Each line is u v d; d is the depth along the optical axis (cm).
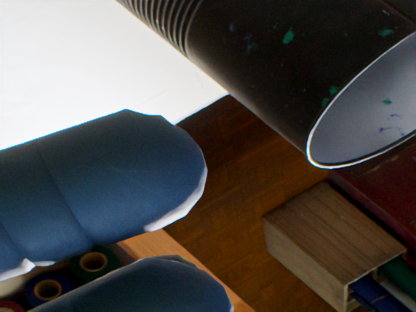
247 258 346.2
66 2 61.7
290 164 300.6
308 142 45.4
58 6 61.6
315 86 43.6
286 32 43.9
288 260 337.5
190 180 10.7
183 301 10.8
